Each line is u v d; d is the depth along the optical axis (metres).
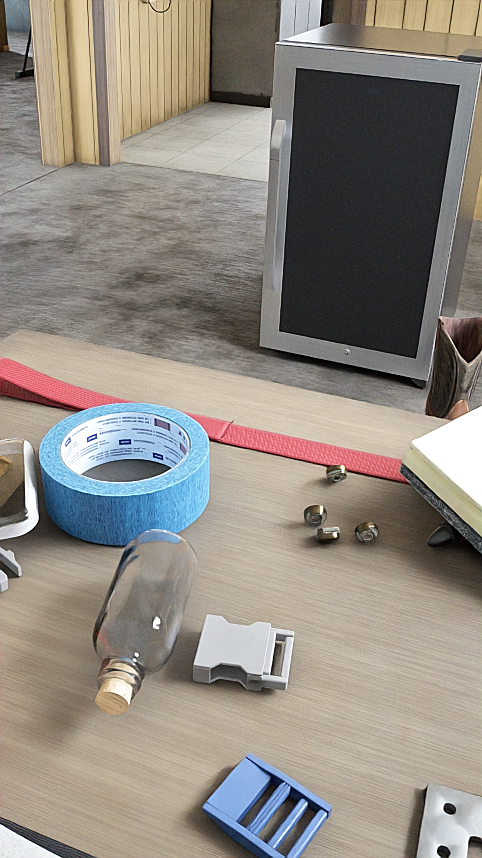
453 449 0.490
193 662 0.409
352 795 0.350
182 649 0.416
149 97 4.647
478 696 0.397
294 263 2.203
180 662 0.409
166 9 4.316
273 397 0.632
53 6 3.618
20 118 4.839
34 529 0.491
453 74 1.835
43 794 0.345
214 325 2.542
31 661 0.406
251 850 0.326
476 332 1.907
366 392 2.224
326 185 2.068
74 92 3.891
